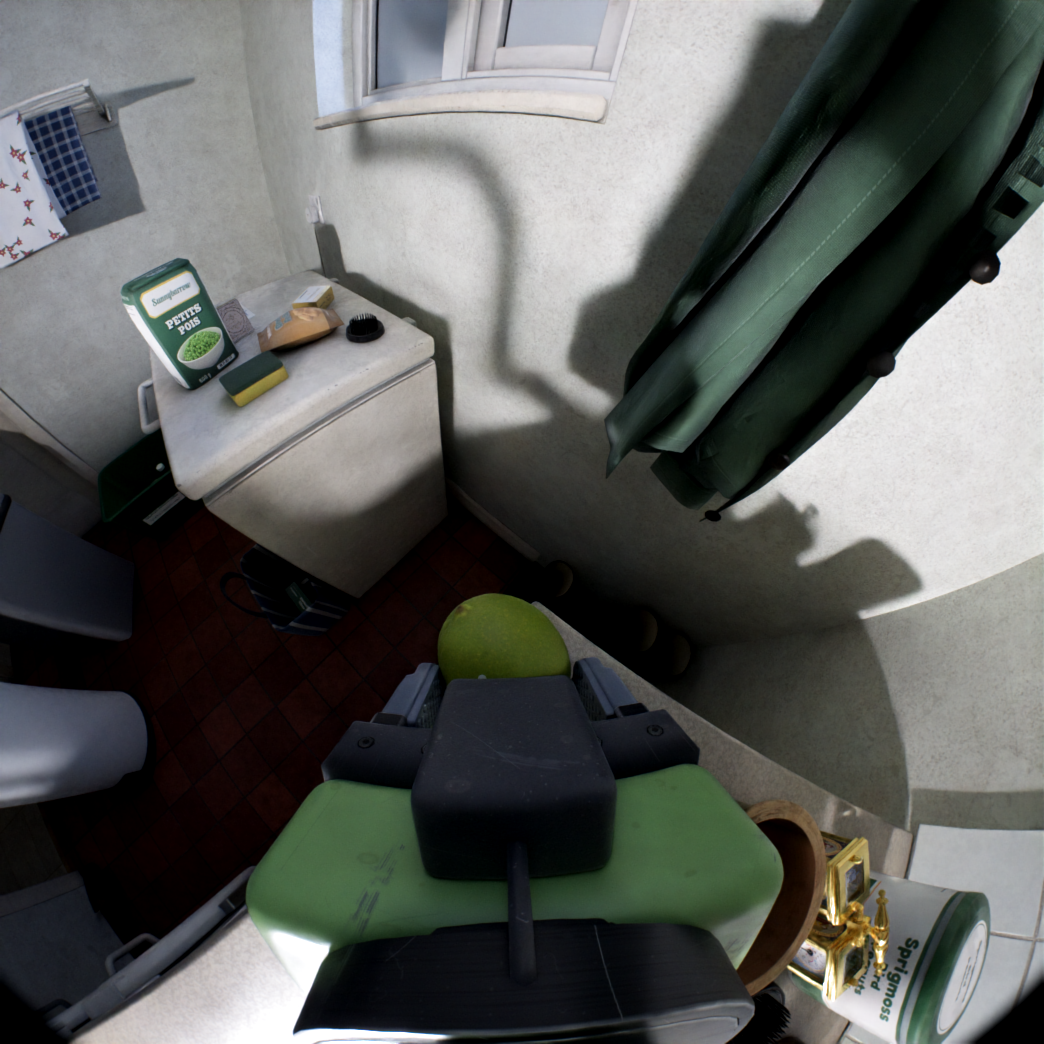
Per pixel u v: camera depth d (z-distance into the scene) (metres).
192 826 0.315
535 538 1.009
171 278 0.241
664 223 0.270
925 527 0.219
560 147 0.271
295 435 0.396
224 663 0.669
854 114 0.057
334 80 0.362
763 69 0.112
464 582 1.046
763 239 0.135
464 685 0.057
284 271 1.011
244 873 0.191
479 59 0.288
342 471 0.521
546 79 0.267
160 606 0.687
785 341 0.160
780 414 0.176
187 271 0.259
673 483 0.381
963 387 0.138
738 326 0.156
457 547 1.124
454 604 0.990
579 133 0.248
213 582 0.812
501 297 0.487
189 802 0.359
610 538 0.724
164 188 0.450
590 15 0.189
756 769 0.142
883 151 0.054
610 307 0.381
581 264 0.365
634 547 0.682
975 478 0.152
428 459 0.776
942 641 0.184
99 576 0.528
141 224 0.456
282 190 0.681
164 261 0.590
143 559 0.753
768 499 0.384
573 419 0.563
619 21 0.175
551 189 0.316
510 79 0.286
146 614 0.648
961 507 0.174
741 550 0.472
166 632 0.647
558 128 0.255
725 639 0.659
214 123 0.434
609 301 0.377
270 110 0.456
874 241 0.088
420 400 0.600
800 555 0.389
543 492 0.793
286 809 0.465
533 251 0.394
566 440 0.612
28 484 0.410
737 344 0.159
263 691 0.662
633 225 0.292
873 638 0.301
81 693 0.298
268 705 0.642
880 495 0.256
